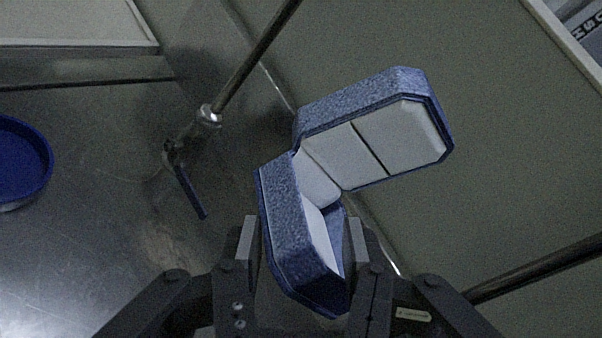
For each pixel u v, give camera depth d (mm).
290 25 555
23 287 415
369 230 189
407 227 507
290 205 184
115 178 534
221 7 589
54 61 568
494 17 401
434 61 445
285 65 574
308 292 178
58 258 447
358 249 168
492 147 427
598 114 366
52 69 559
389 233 525
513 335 453
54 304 422
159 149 598
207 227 575
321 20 523
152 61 675
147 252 507
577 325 411
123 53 694
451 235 474
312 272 170
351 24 498
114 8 719
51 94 546
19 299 407
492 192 436
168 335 150
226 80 613
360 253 165
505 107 411
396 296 149
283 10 422
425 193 483
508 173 422
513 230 430
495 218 439
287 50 567
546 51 380
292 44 559
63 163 505
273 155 585
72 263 452
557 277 413
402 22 459
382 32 476
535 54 386
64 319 420
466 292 365
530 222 419
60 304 425
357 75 507
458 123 443
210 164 637
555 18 425
